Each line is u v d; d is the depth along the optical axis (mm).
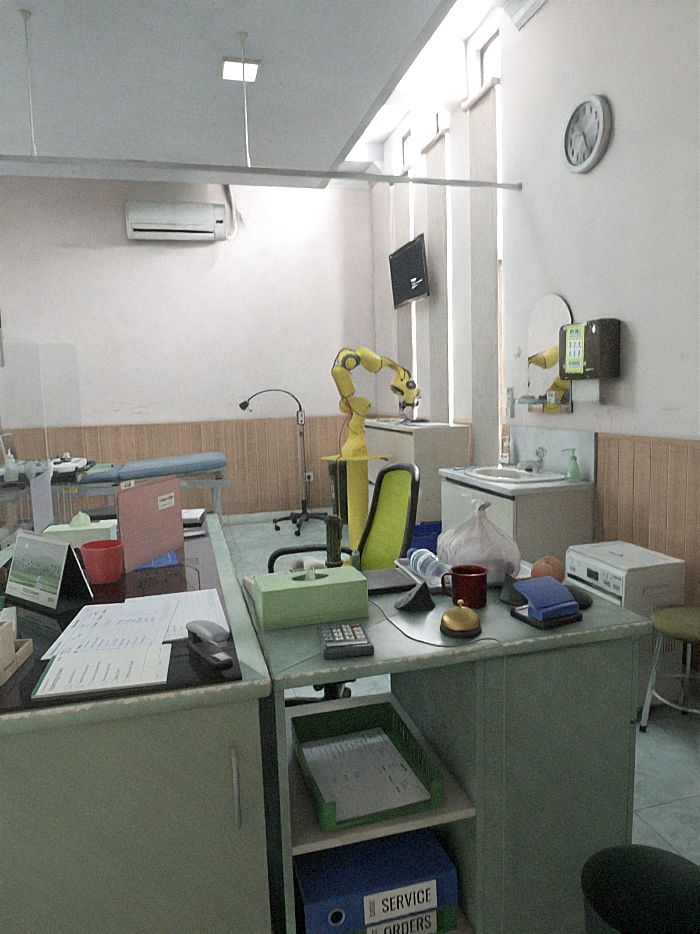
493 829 1274
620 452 2792
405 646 1213
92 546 1667
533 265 3393
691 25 2264
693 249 2335
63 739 1029
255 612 1429
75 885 1058
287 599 1325
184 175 4934
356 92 3644
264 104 3760
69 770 1037
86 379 5528
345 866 1306
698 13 2230
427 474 4061
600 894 1243
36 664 1126
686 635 2000
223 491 5932
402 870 1284
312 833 1201
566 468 3175
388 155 5492
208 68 3315
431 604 1412
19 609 1429
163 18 2850
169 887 1102
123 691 1014
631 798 1362
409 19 2925
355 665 1140
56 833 1041
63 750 1031
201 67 3302
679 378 2444
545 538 2939
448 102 4068
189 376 5756
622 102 2645
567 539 2971
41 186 5280
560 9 3009
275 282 5874
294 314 5950
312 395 6073
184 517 2369
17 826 1023
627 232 2673
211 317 5755
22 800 1021
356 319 6111
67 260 5391
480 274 3935
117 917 1082
